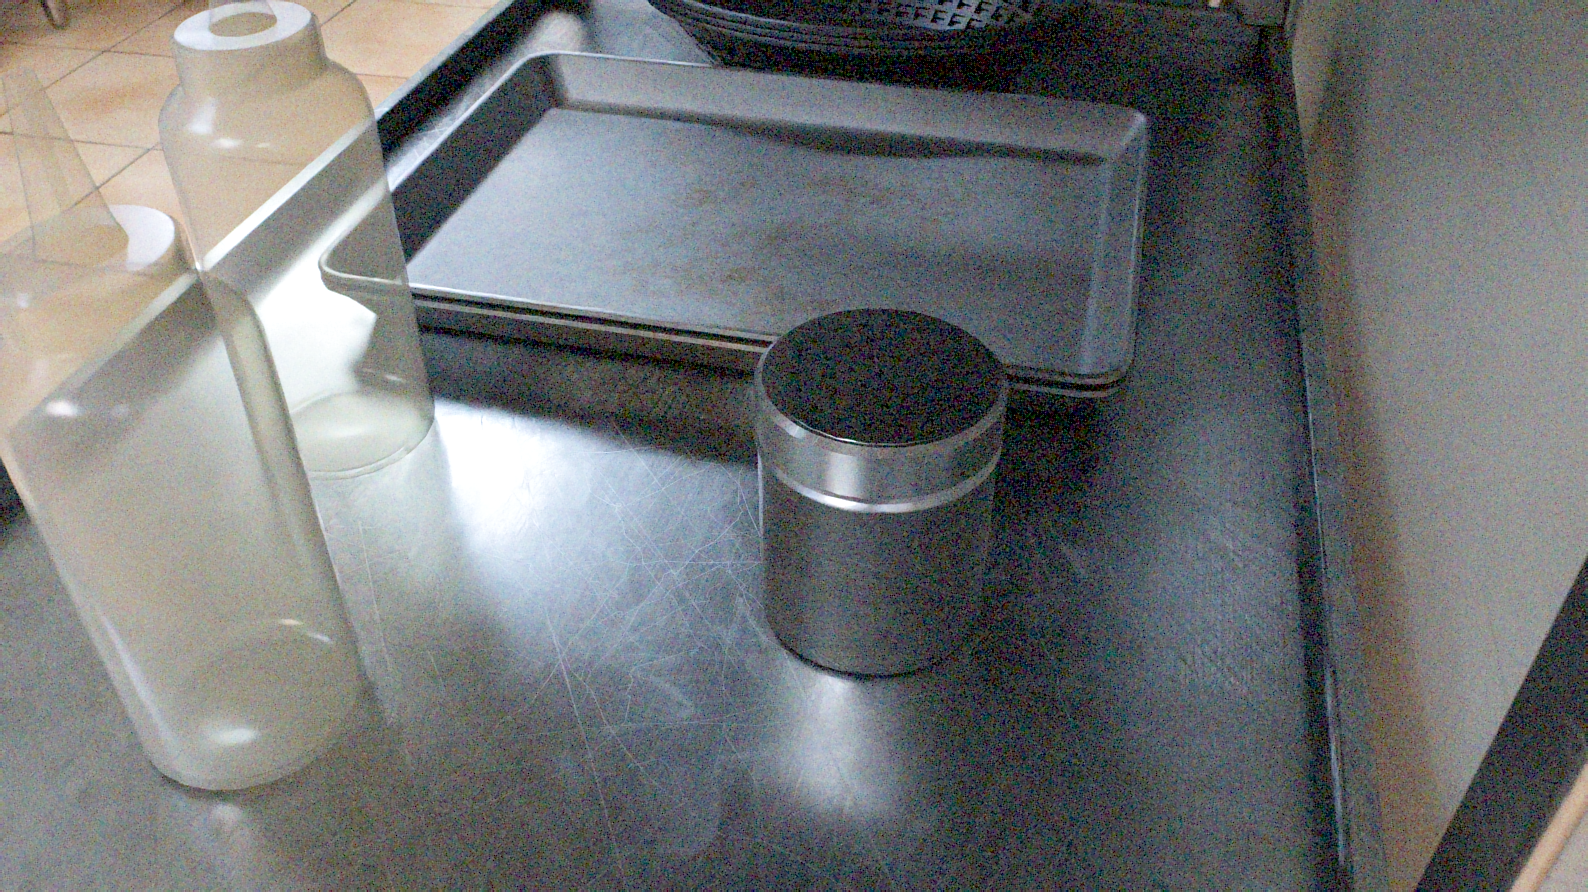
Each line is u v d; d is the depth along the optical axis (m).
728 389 0.520
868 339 0.388
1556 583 0.331
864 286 0.566
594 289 0.565
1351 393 0.604
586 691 0.400
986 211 0.617
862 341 0.387
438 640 0.416
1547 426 0.354
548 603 0.429
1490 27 0.461
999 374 0.375
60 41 2.187
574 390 0.520
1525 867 0.176
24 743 0.384
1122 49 0.786
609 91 0.706
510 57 0.781
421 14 2.255
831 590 0.384
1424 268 0.507
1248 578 0.436
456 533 0.455
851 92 0.678
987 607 0.427
